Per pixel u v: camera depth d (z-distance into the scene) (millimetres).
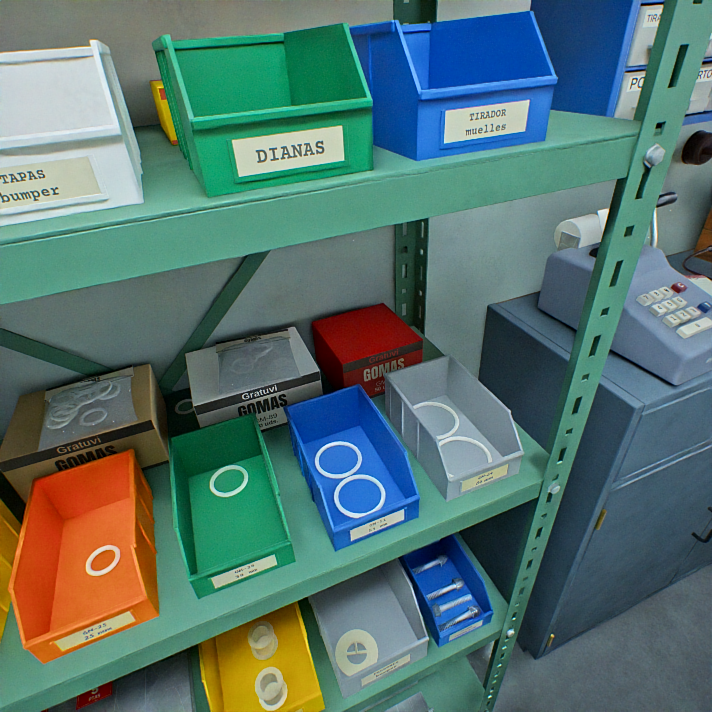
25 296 229
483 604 767
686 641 1160
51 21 460
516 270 880
